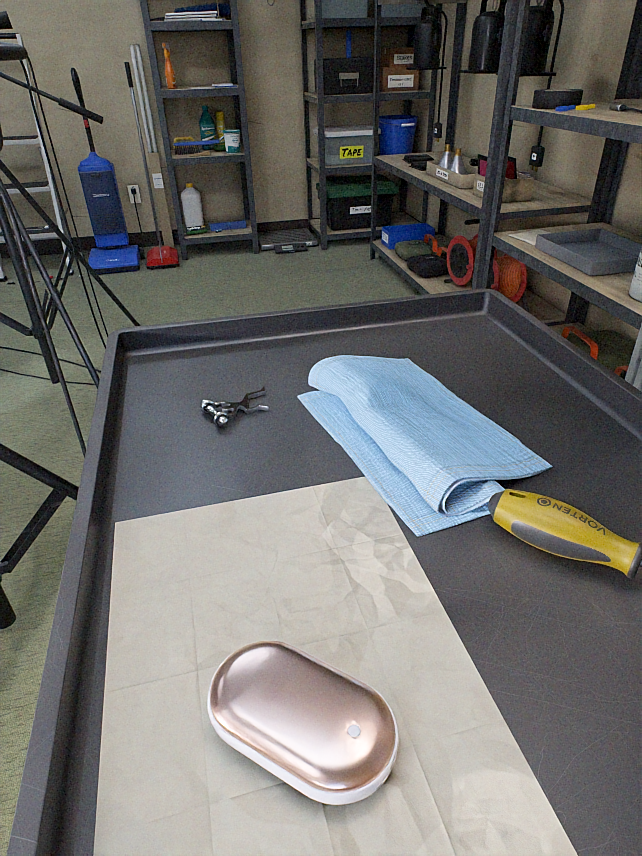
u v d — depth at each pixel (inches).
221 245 164.47
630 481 18.81
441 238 148.05
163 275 143.41
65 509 70.22
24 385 96.99
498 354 26.73
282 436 21.48
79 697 12.77
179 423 22.40
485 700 12.64
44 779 10.38
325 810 10.90
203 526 17.48
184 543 16.89
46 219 85.10
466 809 10.87
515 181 92.09
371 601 14.96
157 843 10.53
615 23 84.84
